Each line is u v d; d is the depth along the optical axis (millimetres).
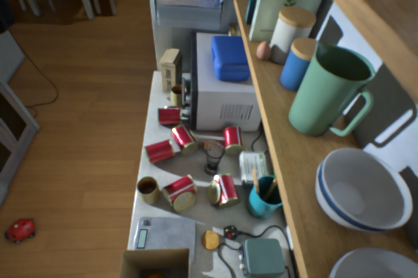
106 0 3837
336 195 446
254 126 1176
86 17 3468
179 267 815
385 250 389
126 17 3577
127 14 3633
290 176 493
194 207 949
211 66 1079
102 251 1646
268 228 920
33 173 1943
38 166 1985
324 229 431
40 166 1986
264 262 772
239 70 980
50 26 3241
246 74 1004
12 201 1793
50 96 2470
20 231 1580
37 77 2621
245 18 875
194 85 990
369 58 540
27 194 1835
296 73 617
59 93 2508
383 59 236
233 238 867
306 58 575
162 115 1126
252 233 908
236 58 980
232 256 852
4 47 2485
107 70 2804
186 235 863
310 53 579
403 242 430
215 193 947
